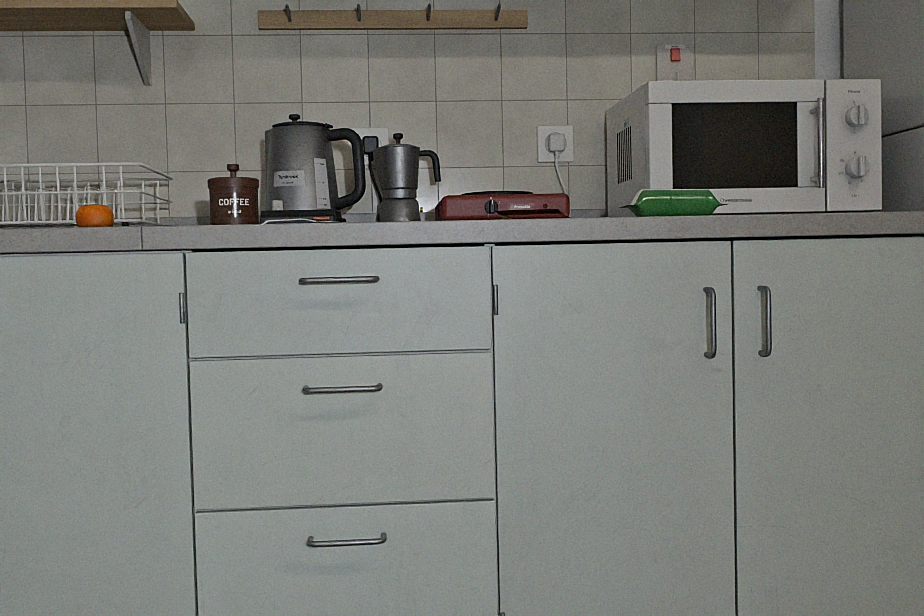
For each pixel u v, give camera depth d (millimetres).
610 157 2197
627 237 1650
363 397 1636
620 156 2106
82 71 2175
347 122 2225
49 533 1604
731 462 1690
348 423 1636
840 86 1904
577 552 1675
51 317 1591
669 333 1673
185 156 2200
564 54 2258
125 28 2156
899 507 1717
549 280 1653
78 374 1598
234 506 1626
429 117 2239
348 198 1992
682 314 1673
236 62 2200
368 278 1589
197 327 1610
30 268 1586
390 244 1621
